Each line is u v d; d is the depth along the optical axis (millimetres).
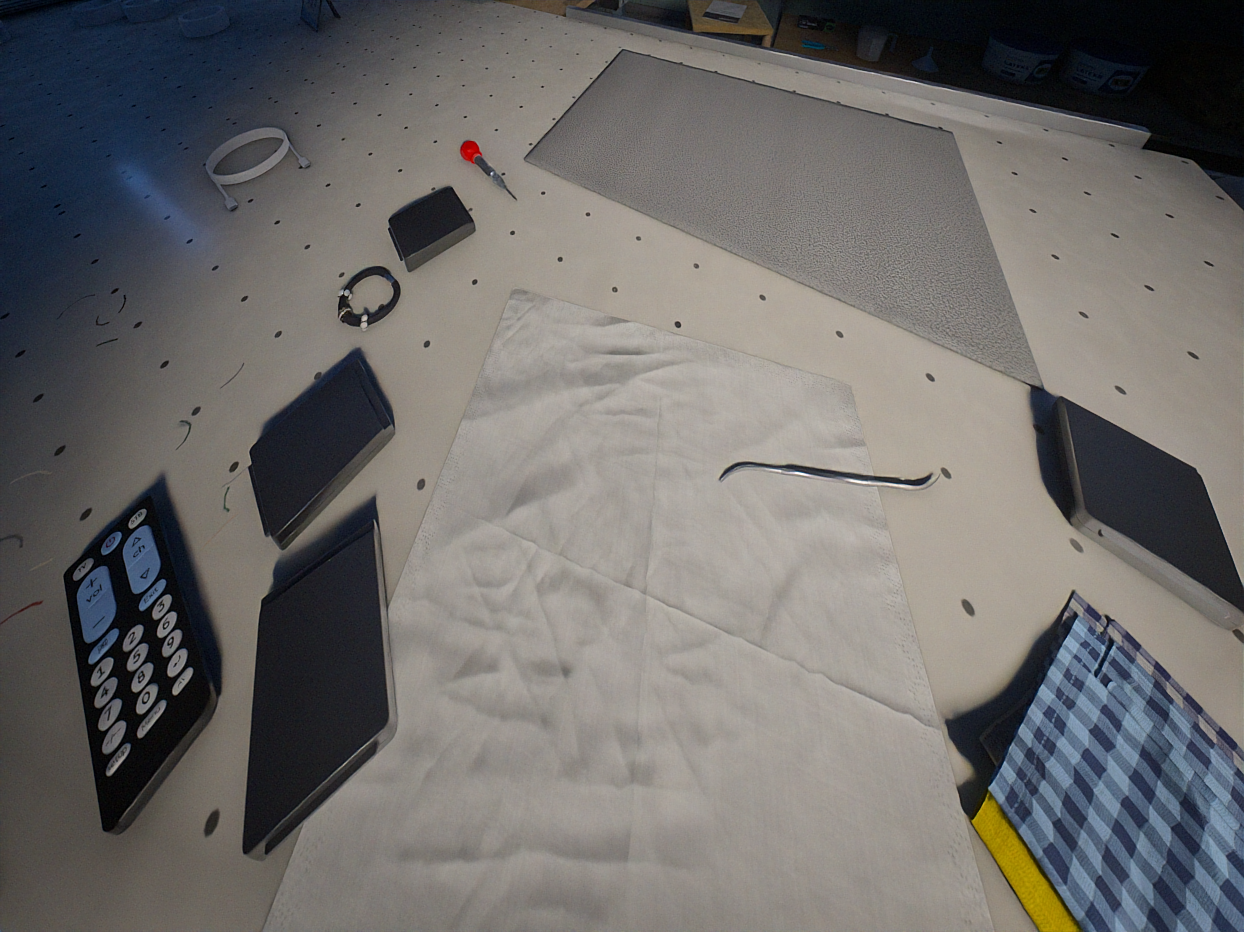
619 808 234
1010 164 646
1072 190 599
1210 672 266
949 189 600
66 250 561
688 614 290
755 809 233
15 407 408
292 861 224
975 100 758
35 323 478
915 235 537
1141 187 600
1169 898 204
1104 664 263
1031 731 243
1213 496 333
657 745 249
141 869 224
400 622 291
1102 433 347
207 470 364
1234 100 1440
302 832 231
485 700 264
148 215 608
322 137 750
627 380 412
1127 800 224
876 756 245
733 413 387
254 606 299
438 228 543
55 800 241
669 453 364
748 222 562
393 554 319
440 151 709
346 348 445
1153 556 291
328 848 227
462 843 227
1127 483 321
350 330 461
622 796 237
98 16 1220
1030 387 398
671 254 530
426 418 391
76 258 550
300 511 322
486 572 309
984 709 257
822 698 261
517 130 751
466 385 413
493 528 328
